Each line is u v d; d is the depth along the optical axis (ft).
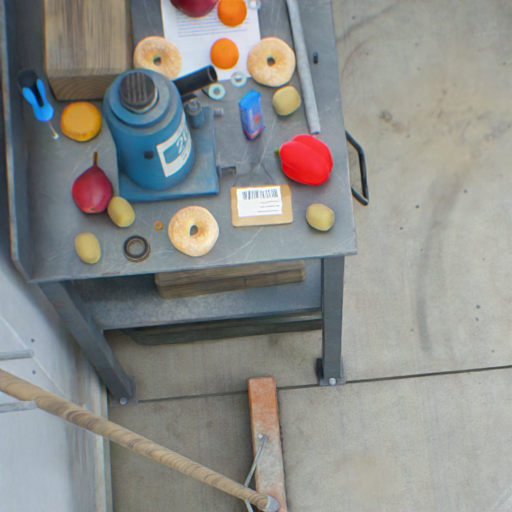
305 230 6.774
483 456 9.218
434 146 9.844
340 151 6.892
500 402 9.323
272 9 7.104
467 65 10.020
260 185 6.838
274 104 6.831
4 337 6.491
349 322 9.473
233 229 6.772
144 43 6.945
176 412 9.283
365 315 9.489
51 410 5.490
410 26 10.102
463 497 9.138
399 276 9.570
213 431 9.249
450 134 9.871
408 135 9.866
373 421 9.278
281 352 9.409
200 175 6.764
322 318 8.116
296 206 6.809
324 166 6.667
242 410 9.292
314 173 6.664
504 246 9.638
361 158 9.488
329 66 7.020
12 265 6.853
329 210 6.658
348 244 6.756
